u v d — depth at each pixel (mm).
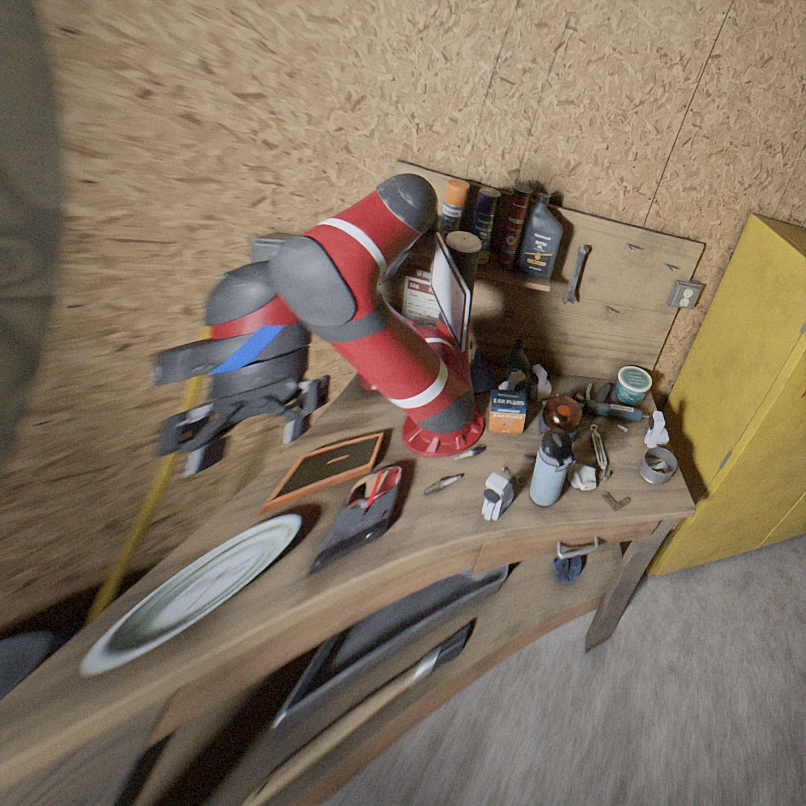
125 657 509
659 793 966
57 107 661
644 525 877
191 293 784
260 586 559
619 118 1088
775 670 1198
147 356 806
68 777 534
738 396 1147
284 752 791
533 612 967
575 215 1101
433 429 567
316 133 756
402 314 959
